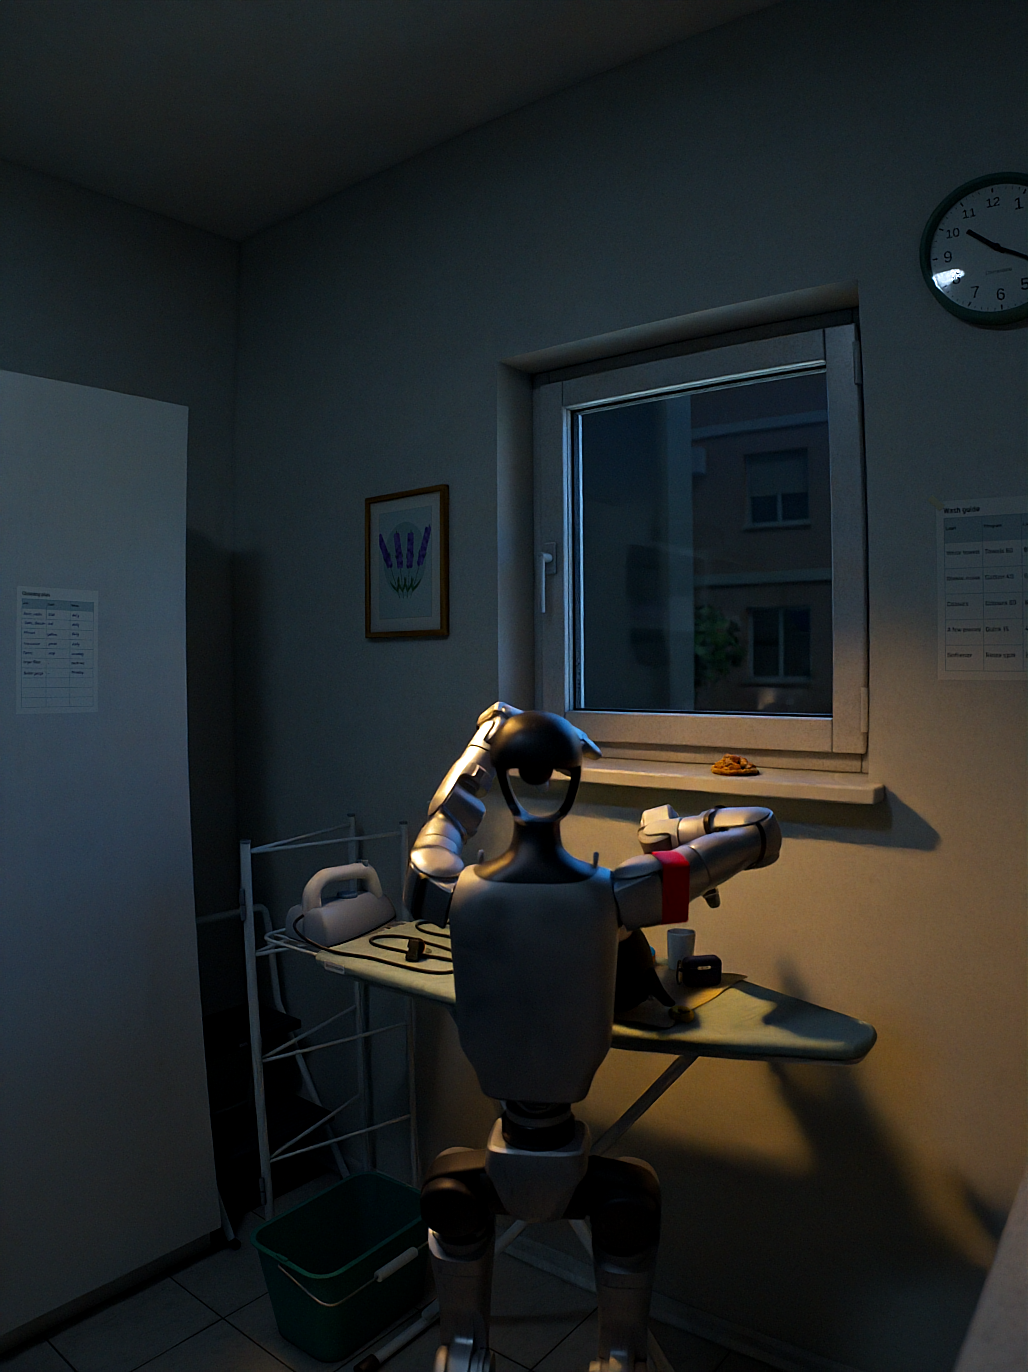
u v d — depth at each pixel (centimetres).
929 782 145.2
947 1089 143.9
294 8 152.5
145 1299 179.3
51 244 206.5
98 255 217.0
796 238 153.6
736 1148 168.2
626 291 175.4
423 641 212.0
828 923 156.5
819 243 151.2
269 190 222.5
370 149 205.3
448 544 205.9
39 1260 160.9
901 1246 148.5
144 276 228.3
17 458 158.5
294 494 238.7
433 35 162.7
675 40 164.4
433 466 208.2
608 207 176.9
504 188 192.7
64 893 168.5
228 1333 170.6
